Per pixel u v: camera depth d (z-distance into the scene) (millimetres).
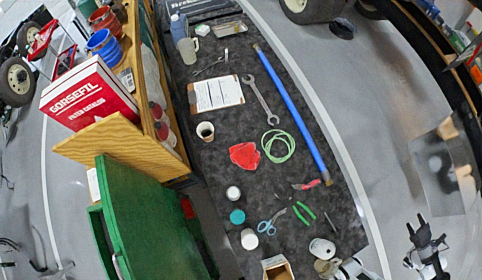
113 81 439
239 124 1117
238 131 1104
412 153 1480
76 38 2791
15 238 1500
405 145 2028
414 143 1426
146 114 586
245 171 1033
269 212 965
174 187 1493
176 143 1104
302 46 2498
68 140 379
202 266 1113
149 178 813
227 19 1423
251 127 1111
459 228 1561
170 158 775
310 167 1037
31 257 1453
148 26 1265
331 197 983
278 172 1031
